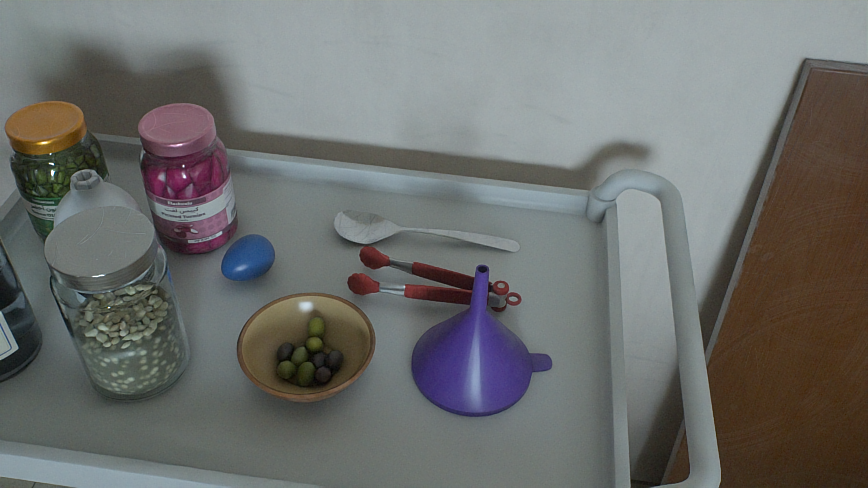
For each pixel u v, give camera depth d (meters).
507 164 0.953
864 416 1.039
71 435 0.667
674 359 1.146
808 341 0.983
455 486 0.648
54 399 0.692
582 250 0.858
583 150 0.926
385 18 0.846
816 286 0.937
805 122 0.827
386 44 0.867
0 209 0.833
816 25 0.790
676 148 0.907
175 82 0.937
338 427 0.684
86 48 0.921
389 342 0.754
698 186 0.938
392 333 0.762
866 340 0.971
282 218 0.875
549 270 0.834
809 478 1.115
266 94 0.931
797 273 0.930
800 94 0.815
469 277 0.787
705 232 0.983
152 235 0.626
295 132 0.963
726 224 0.970
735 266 0.960
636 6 0.801
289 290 0.797
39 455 0.627
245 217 0.873
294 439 0.673
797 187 0.869
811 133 0.833
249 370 0.680
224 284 0.799
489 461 0.666
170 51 0.909
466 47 0.857
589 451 0.677
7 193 1.098
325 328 0.745
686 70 0.841
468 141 0.938
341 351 0.731
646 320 1.100
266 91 0.929
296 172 0.922
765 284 0.944
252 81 0.922
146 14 0.881
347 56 0.883
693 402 0.636
